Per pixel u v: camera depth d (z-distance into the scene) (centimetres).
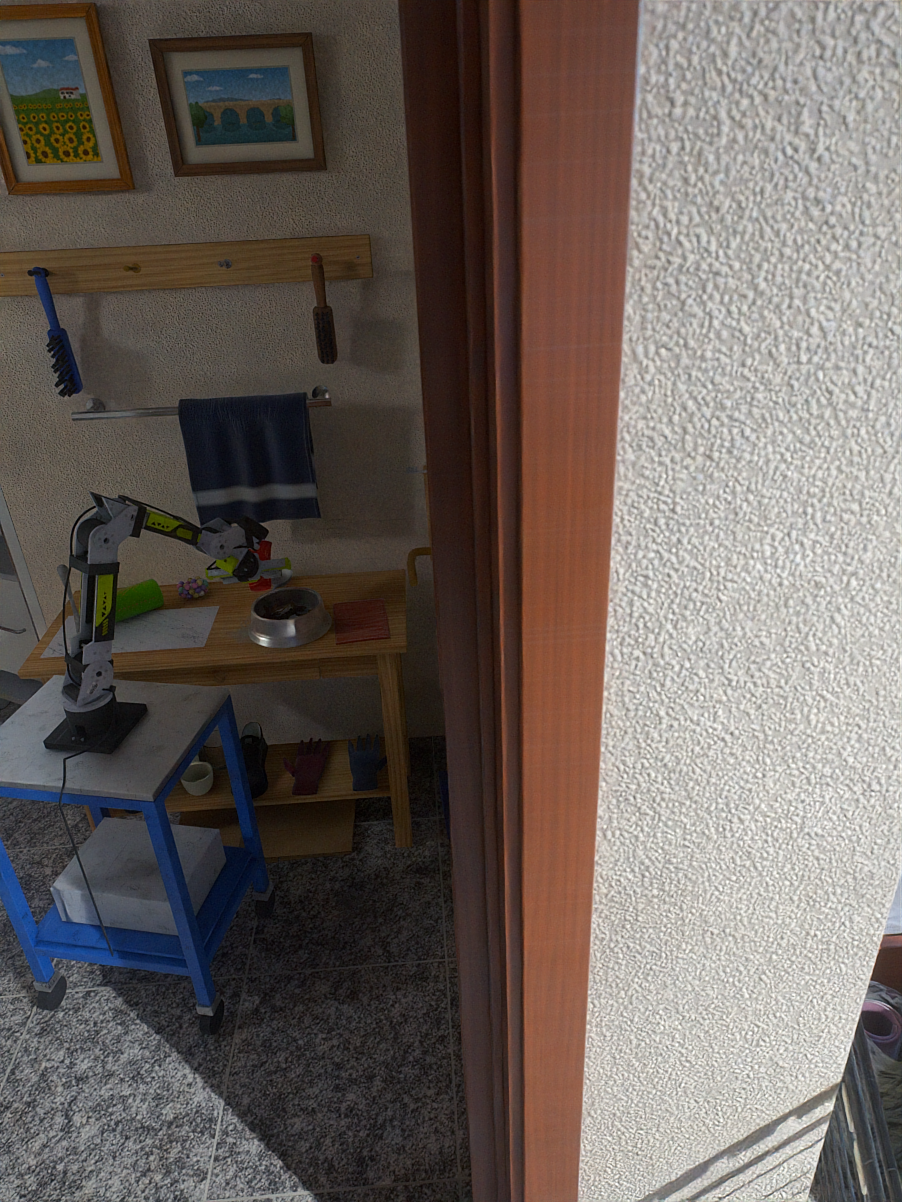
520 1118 91.8
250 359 198.6
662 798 70.7
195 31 167.7
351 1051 176.6
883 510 58.8
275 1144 161.2
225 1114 166.6
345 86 173.5
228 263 186.0
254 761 226.7
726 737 67.9
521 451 53.9
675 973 81.7
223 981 192.7
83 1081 173.9
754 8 44.3
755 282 50.9
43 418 202.7
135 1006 188.3
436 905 208.7
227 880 190.3
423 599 232.5
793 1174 100.4
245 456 198.8
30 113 171.9
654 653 63.5
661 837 72.9
